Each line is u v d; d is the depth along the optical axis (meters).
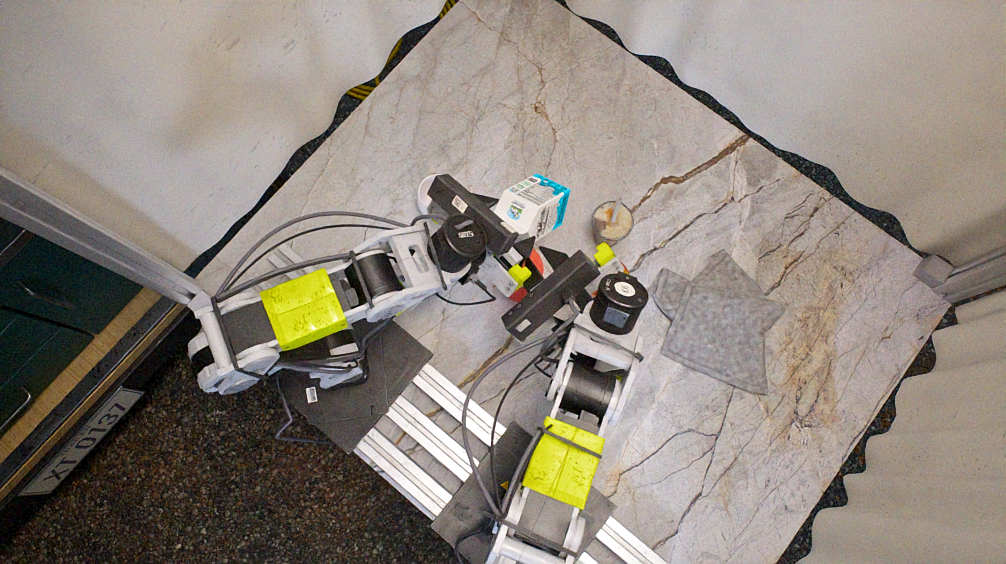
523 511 0.724
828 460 1.163
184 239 1.184
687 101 1.324
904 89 1.024
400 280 0.873
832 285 1.236
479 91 1.331
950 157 1.057
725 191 1.279
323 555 1.919
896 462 1.073
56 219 0.824
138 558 1.919
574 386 0.768
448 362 1.205
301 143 1.298
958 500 0.868
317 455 1.984
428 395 1.152
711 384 1.194
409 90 1.332
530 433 1.175
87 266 1.412
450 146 1.303
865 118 1.121
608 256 0.888
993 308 1.130
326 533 1.933
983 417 0.951
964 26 0.880
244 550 1.923
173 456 1.985
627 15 1.282
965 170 1.067
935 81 0.976
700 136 1.306
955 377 1.047
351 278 0.820
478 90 1.331
